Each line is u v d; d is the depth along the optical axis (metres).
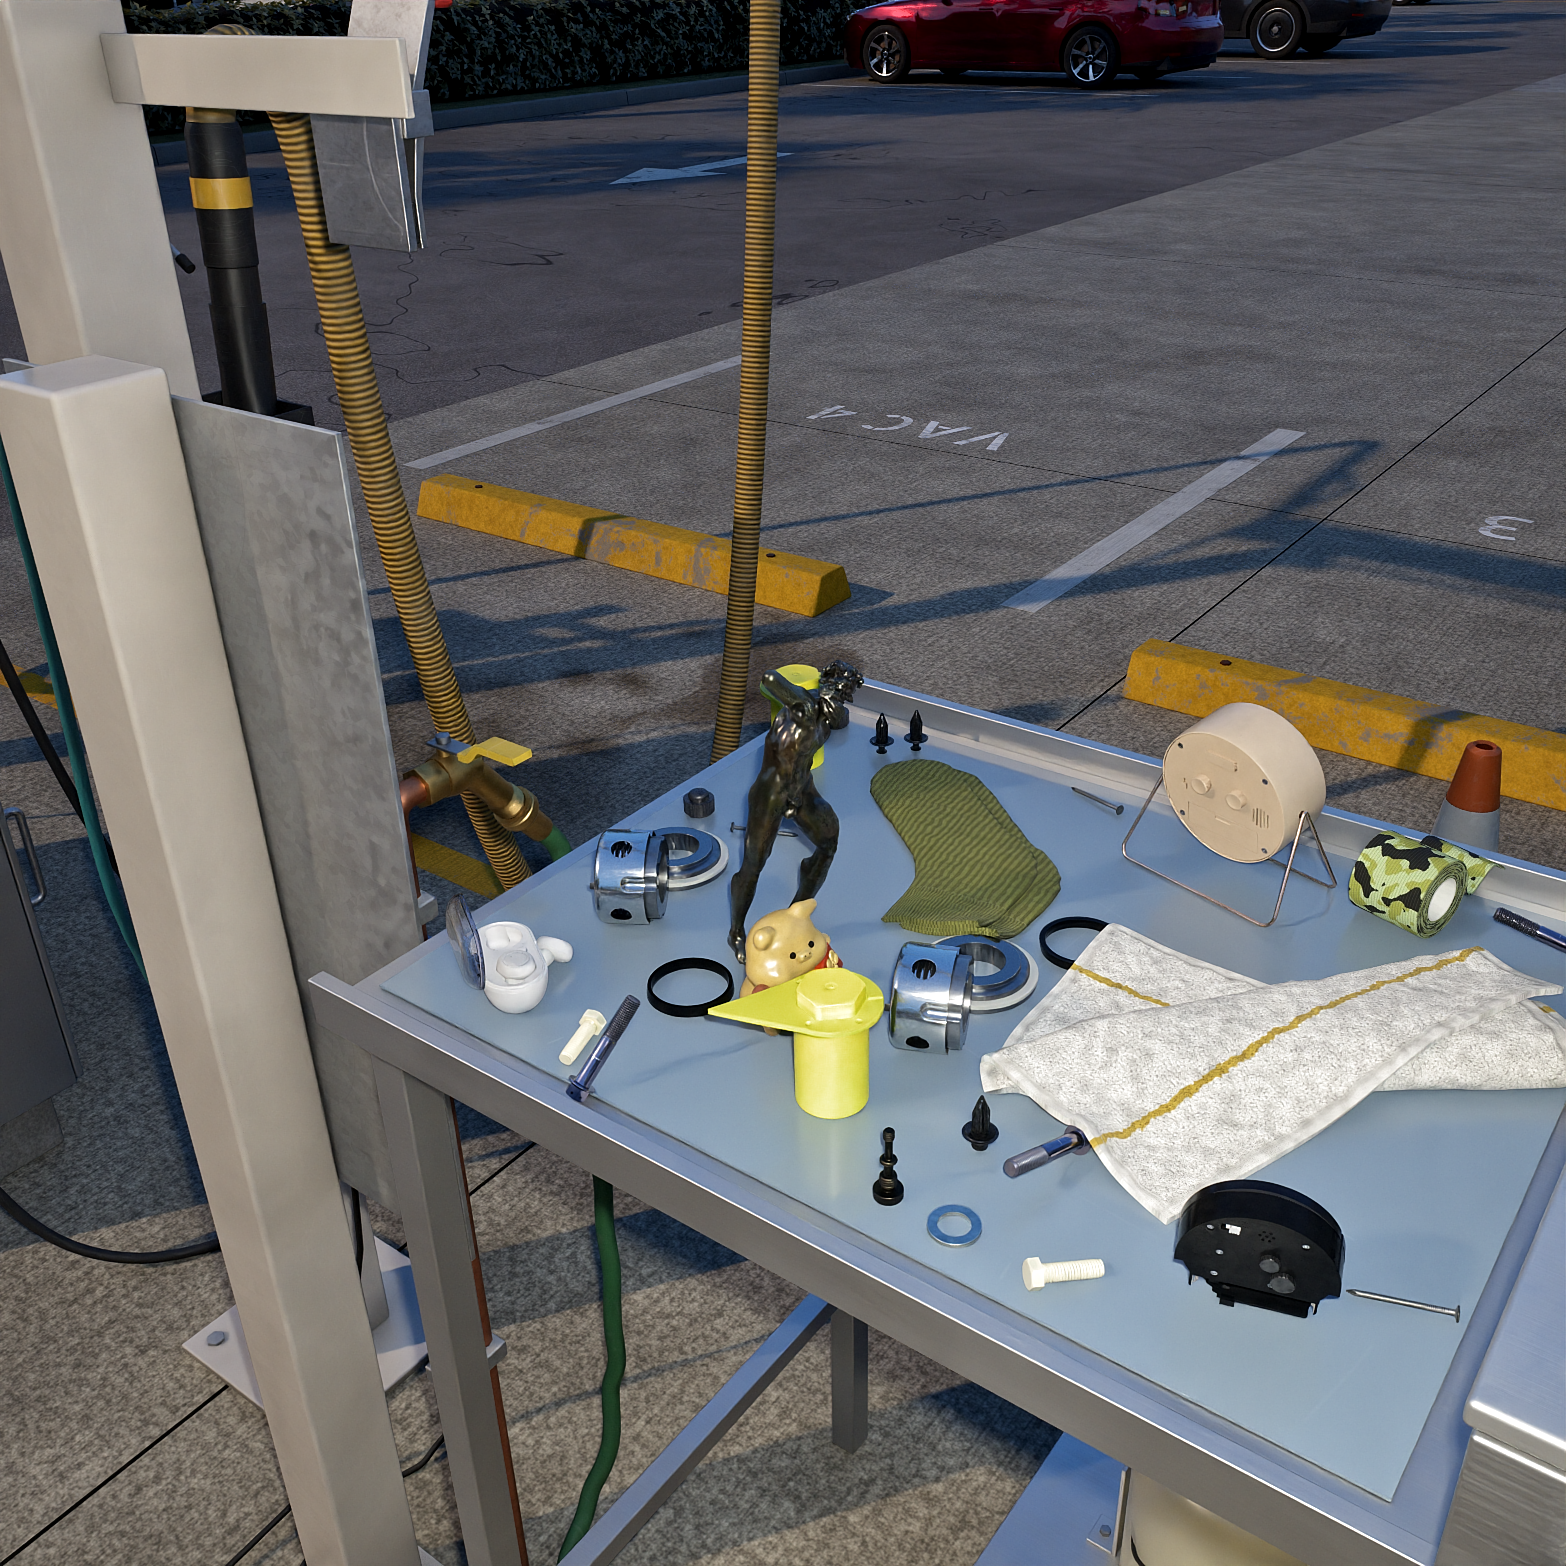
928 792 1.162
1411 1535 0.602
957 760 1.228
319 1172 1.284
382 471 1.606
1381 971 0.932
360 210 1.115
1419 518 4.470
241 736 1.102
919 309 7.217
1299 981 0.924
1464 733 3.053
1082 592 4.019
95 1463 1.744
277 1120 1.230
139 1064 2.376
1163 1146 0.821
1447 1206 0.785
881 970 0.977
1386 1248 0.761
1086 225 9.264
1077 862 1.087
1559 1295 0.537
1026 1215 0.786
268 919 1.167
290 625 1.014
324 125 1.102
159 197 1.278
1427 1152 0.820
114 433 0.962
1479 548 4.241
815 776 1.209
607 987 0.968
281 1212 1.261
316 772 1.068
